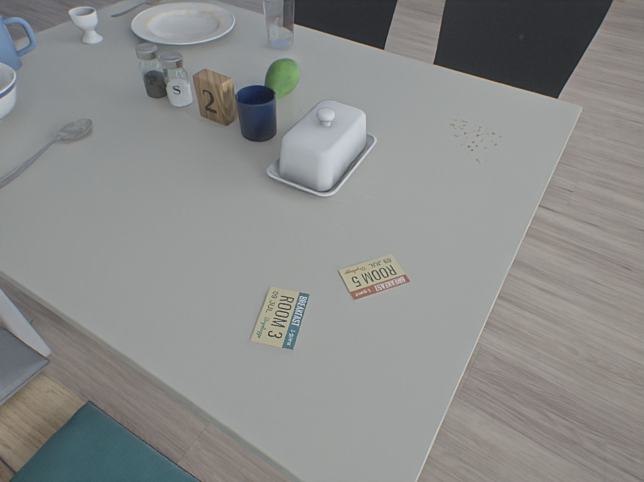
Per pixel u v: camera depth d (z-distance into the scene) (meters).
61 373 1.255
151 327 0.500
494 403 1.227
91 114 0.782
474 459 1.129
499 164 0.717
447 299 0.536
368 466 0.409
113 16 1.052
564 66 1.243
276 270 0.559
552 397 1.244
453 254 0.585
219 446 1.133
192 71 0.896
